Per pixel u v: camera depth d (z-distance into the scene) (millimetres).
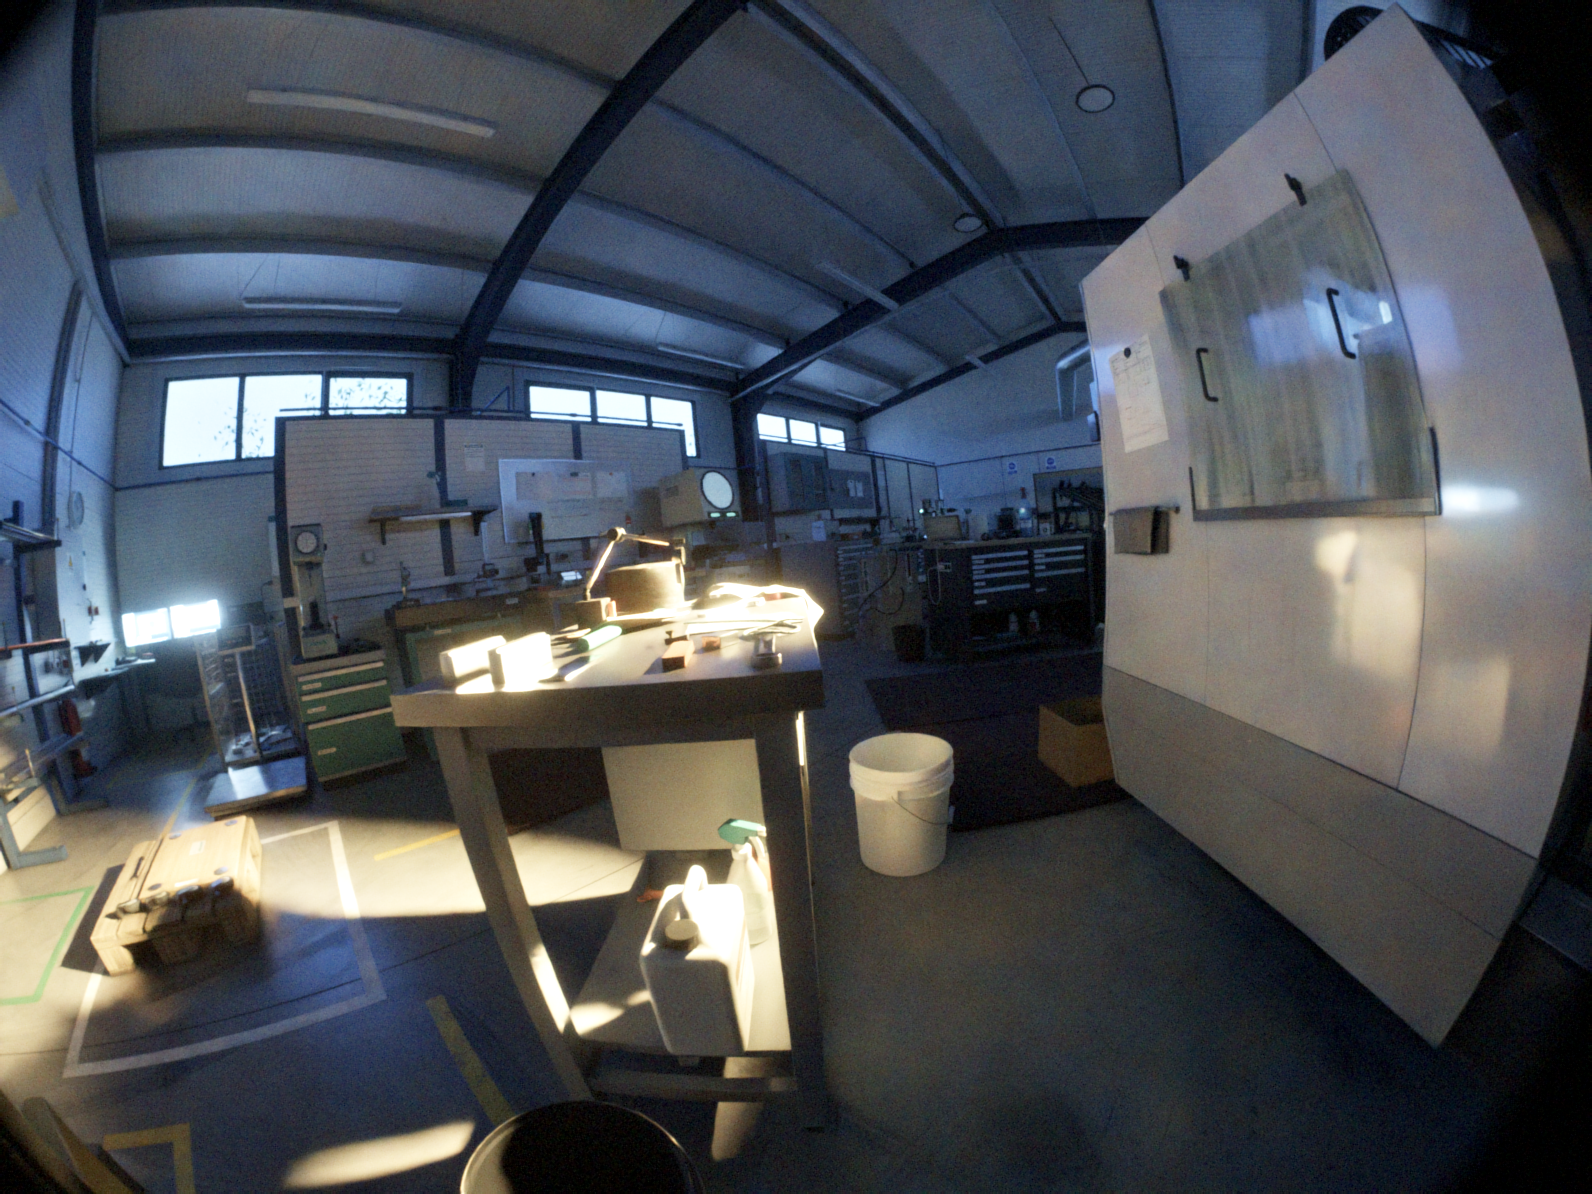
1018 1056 683
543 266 4899
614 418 4221
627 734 551
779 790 538
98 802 1383
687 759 1000
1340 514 568
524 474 3611
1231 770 904
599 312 6105
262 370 3780
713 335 7448
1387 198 263
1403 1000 260
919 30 2464
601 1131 484
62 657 1570
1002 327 8815
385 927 1152
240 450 3716
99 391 2089
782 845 544
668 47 2410
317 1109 487
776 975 805
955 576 3558
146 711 2841
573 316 6018
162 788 1833
